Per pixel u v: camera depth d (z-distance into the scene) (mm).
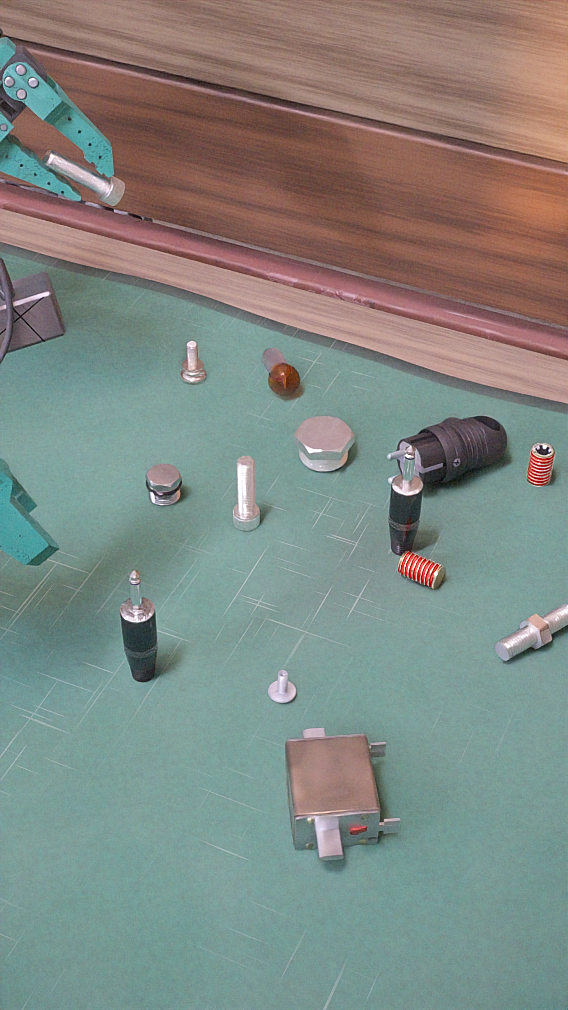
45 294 679
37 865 734
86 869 733
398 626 856
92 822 753
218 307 1093
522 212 999
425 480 924
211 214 1117
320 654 839
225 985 687
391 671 831
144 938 704
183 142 1084
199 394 1015
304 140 1037
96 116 1104
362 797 731
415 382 1027
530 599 873
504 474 956
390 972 692
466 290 1061
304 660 836
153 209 1139
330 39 976
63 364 1039
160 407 1004
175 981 688
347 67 985
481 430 937
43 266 1131
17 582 880
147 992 684
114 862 736
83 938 704
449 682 825
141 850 741
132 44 1048
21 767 779
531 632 834
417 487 862
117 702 812
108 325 1074
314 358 1047
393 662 836
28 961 695
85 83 1088
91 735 795
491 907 719
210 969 693
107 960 696
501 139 970
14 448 972
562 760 785
